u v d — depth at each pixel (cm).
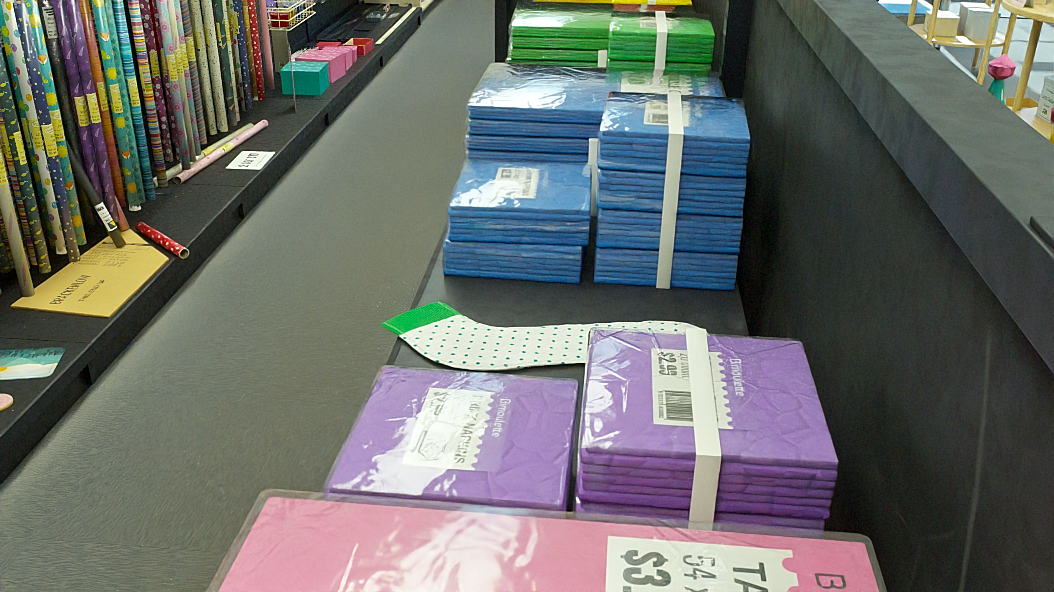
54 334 271.6
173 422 261.0
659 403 51.5
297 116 458.2
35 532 221.5
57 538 219.9
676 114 86.1
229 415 264.3
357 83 546.2
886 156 53.7
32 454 247.5
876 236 54.9
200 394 273.3
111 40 314.2
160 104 372.7
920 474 45.4
